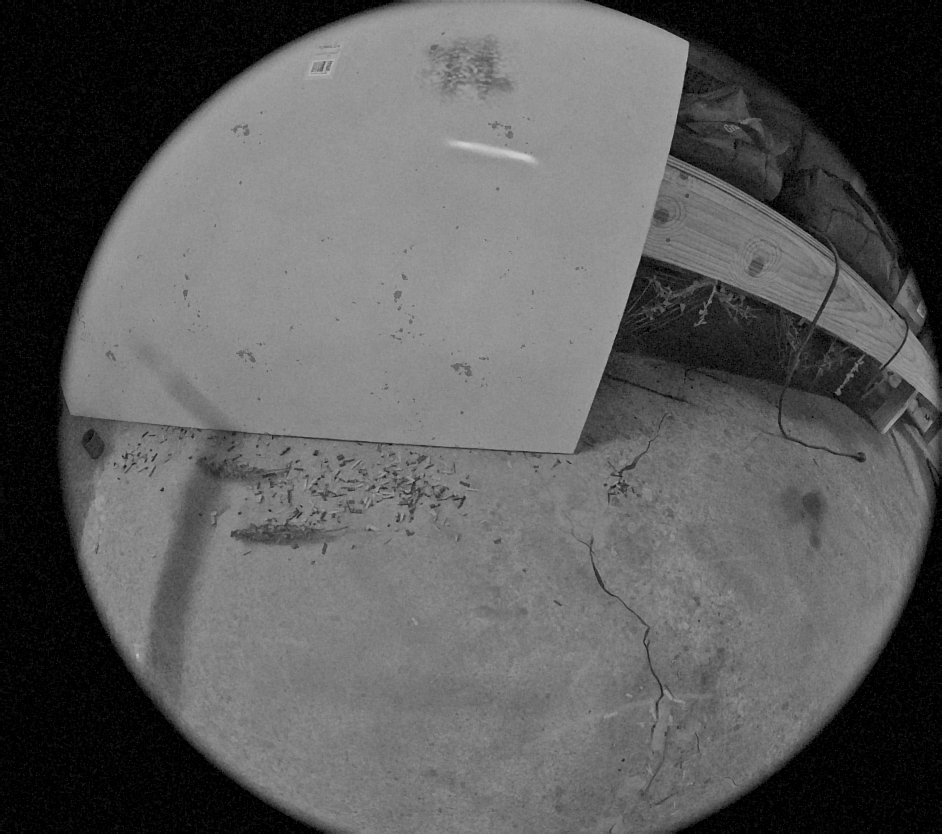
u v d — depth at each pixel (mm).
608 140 319
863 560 564
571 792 272
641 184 353
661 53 239
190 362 407
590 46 241
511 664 375
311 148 286
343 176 314
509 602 426
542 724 330
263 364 433
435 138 305
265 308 389
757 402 860
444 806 245
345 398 484
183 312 363
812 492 675
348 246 364
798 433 820
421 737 299
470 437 552
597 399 711
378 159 310
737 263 468
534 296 431
